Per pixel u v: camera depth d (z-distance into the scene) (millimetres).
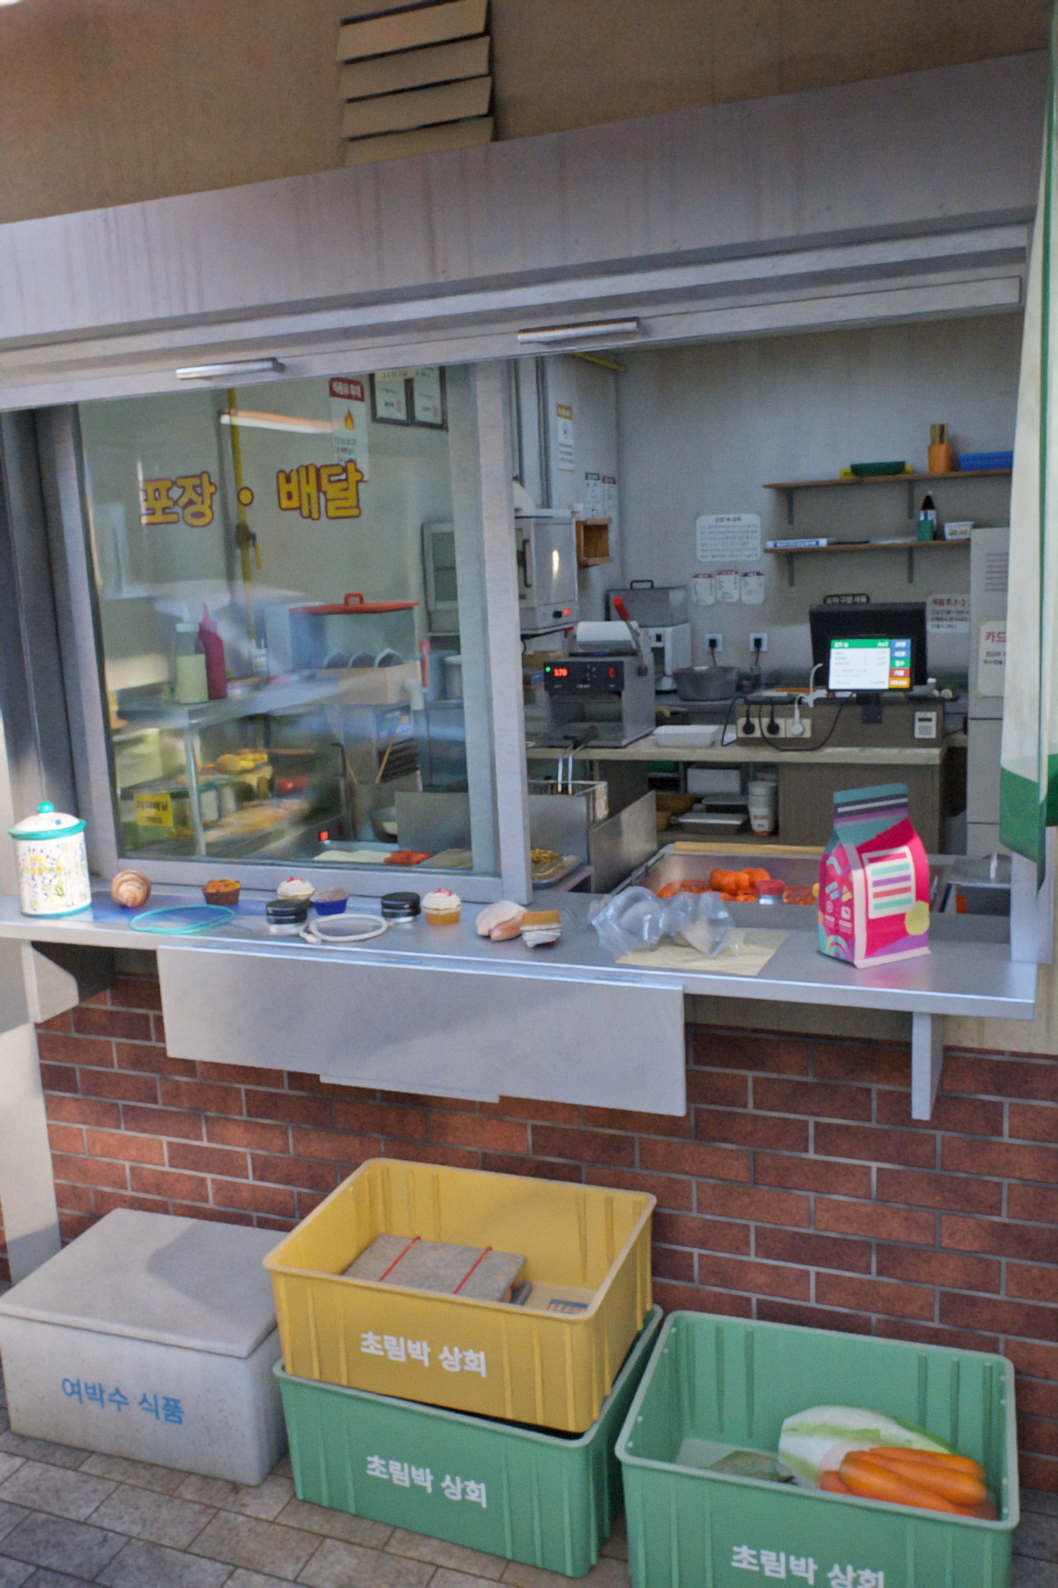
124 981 2648
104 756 2617
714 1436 2291
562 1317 1932
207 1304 2330
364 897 2454
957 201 1688
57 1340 2334
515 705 2276
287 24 2149
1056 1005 1998
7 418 2512
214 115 2226
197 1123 2648
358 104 2124
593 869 2646
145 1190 2731
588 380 5875
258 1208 2632
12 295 2235
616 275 1957
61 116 2332
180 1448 2286
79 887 2448
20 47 2336
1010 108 1647
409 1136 2469
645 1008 1954
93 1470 2311
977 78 1654
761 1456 2041
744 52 1907
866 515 5941
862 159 1719
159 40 2236
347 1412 2126
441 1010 2082
